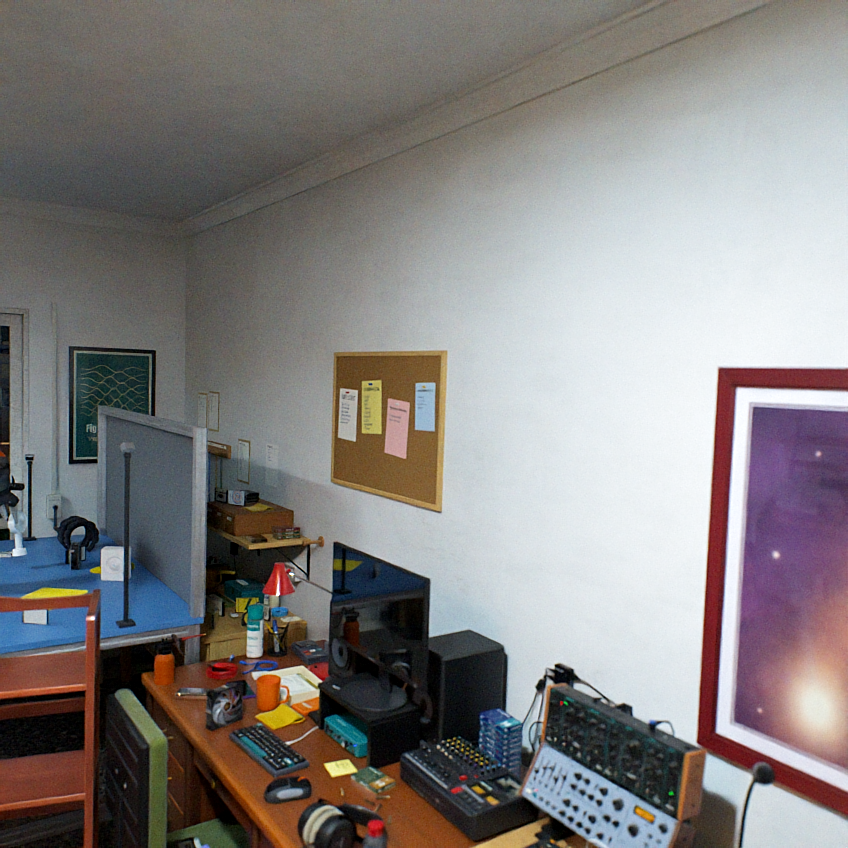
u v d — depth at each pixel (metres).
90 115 2.851
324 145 3.117
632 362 2.018
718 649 1.798
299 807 2.031
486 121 2.494
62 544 4.057
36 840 3.087
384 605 2.307
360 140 2.995
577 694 1.940
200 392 4.760
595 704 1.882
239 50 2.228
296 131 2.950
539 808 1.907
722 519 1.782
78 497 4.690
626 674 2.045
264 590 2.884
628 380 2.030
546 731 1.968
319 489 3.474
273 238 3.854
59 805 2.375
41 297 4.496
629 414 2.028
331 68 2.334
